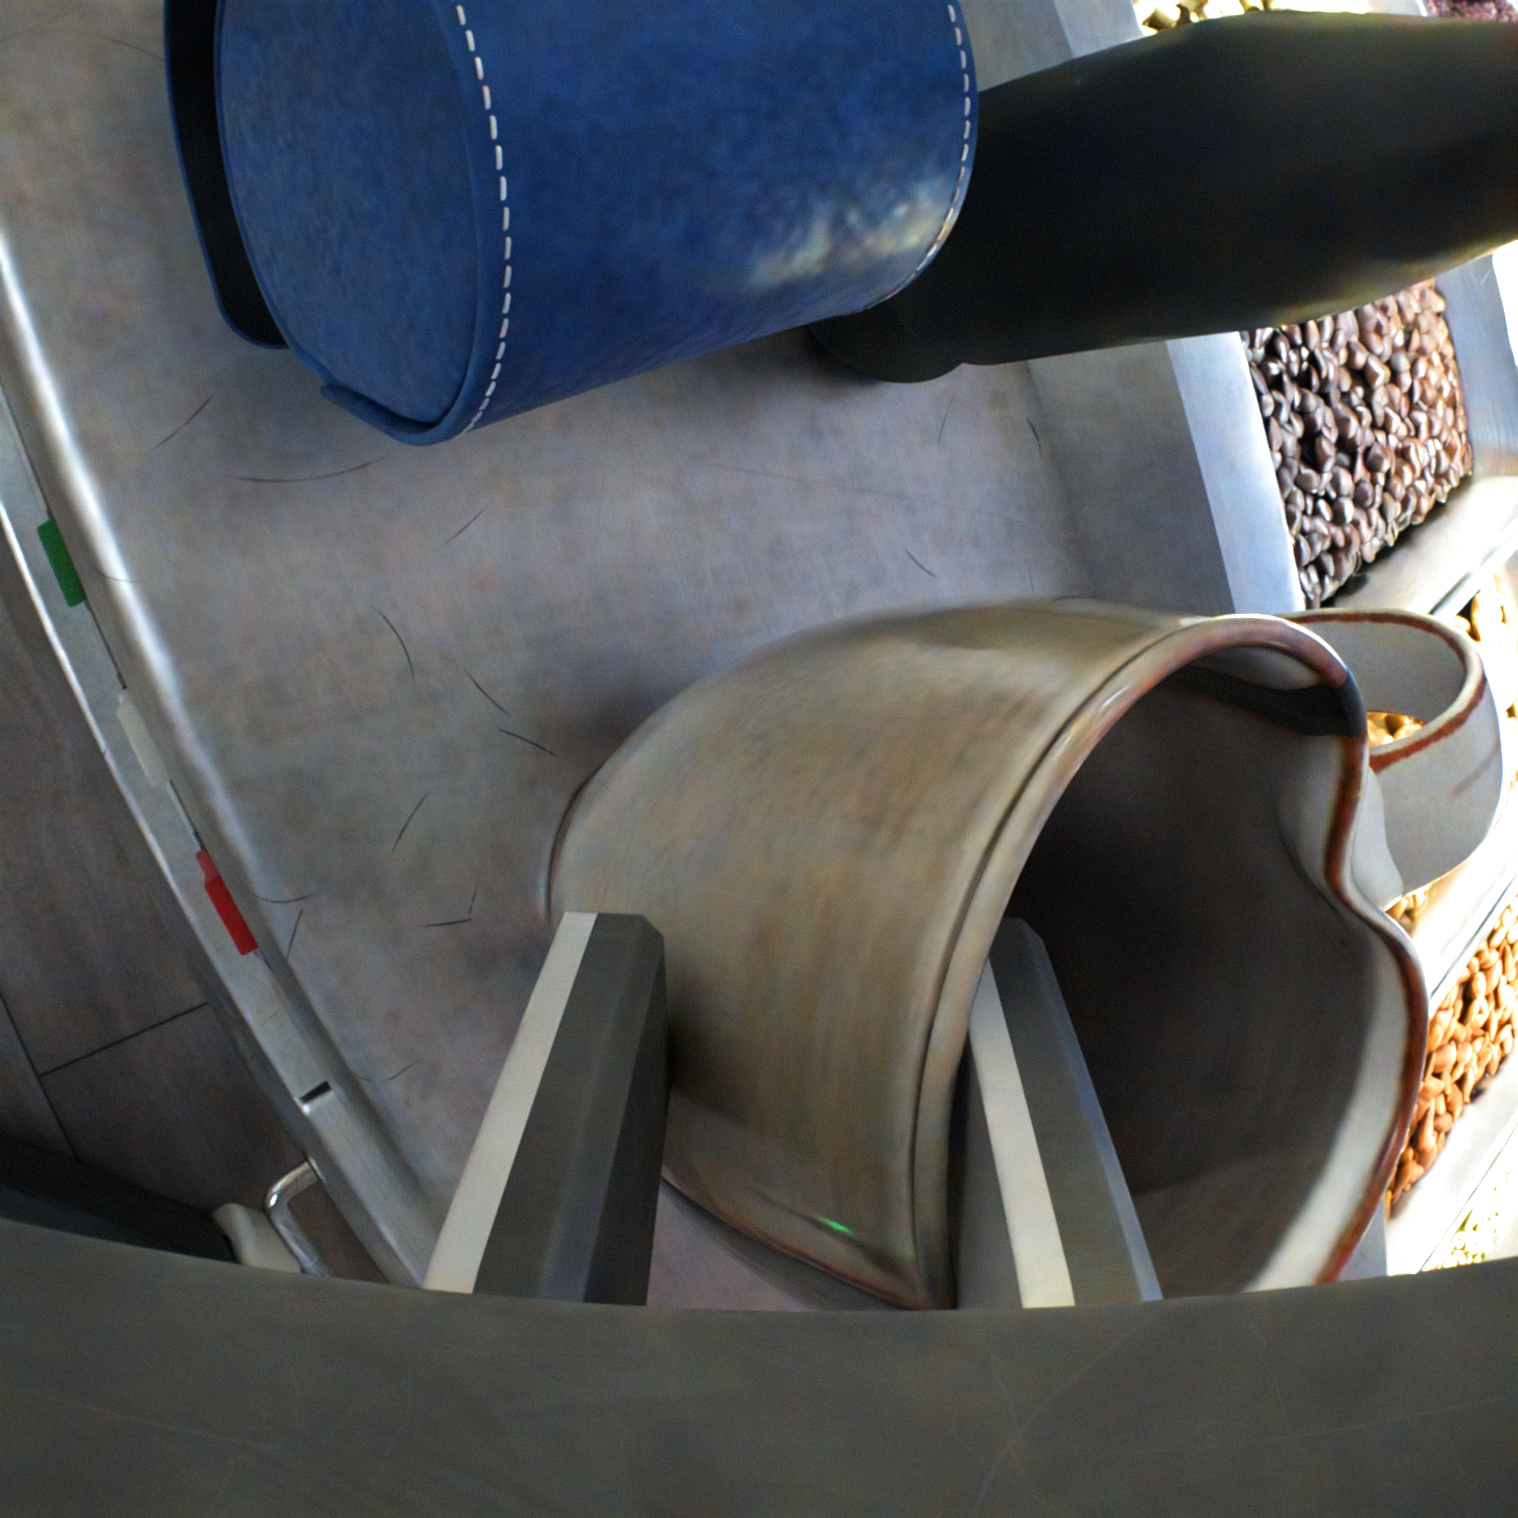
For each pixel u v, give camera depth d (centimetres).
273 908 16.5
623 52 8.8
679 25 9.1
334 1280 5.4
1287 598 28.9
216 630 15.6
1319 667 12.2
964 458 22.9
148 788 40.0
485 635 17.9
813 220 10.8
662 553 19.5
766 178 10.1
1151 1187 16.1
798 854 11.3
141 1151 99.3
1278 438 45.1
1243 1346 5.1
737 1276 21.7
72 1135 95.3
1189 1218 15.3
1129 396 23.0
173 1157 101.1
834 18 9.9
